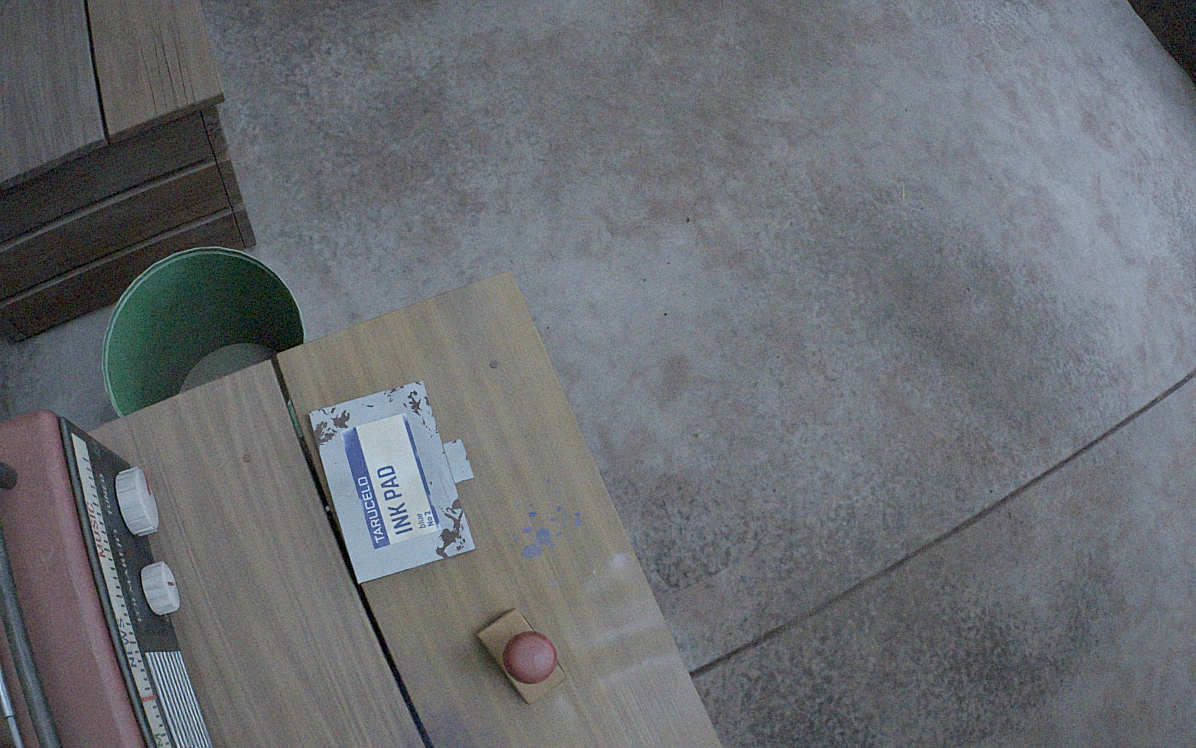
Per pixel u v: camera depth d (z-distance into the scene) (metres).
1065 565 1.476
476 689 0.501
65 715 0.327
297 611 0.490
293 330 1.117
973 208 1.634
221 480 0.500
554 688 0.511
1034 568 1.459
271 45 1.405
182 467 0.496
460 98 1.453
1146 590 1.506
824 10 1.687
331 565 0.502
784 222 1.523
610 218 1.452
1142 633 1.479
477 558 0.522
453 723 0.493
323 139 1.379
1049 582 1.459
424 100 1.436
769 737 1.282
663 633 0.534
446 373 0.547
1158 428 1.611
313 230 1.337
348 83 1.417
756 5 1.649
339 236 1.344
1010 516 1.474
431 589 0.511
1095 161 1.765
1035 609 1.439
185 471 0.496
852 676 1.336
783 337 1.463
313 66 1.411
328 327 1.304
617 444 1.354
